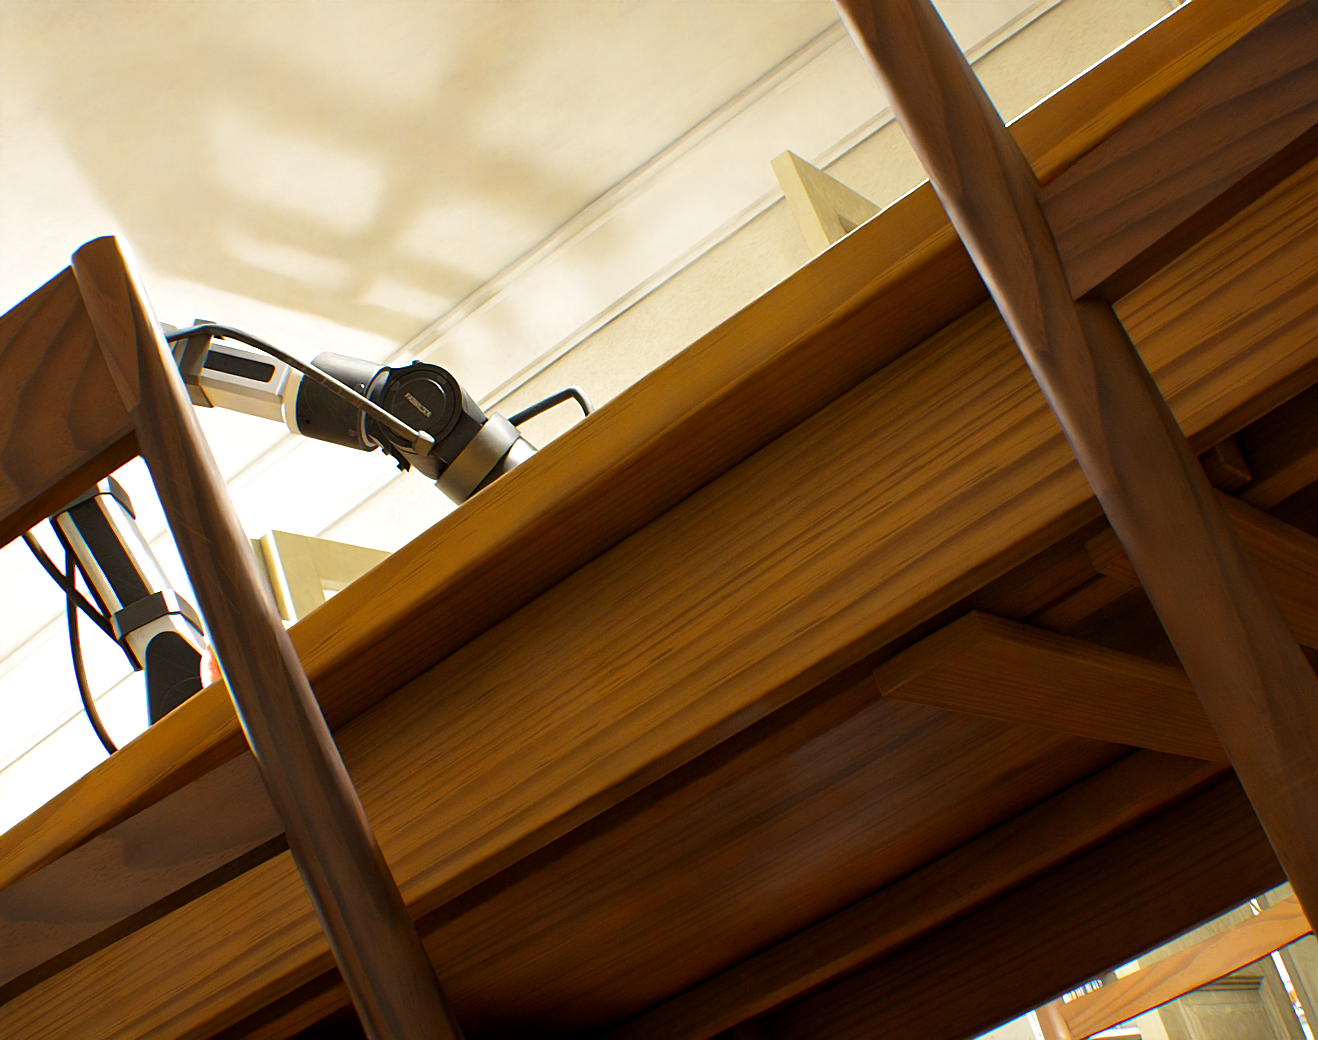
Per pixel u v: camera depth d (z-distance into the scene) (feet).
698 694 2.841
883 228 2.593
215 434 16.752
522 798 2.979
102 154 13.342
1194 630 1.931
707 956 5.165
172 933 3.336
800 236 15.316
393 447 4.599
